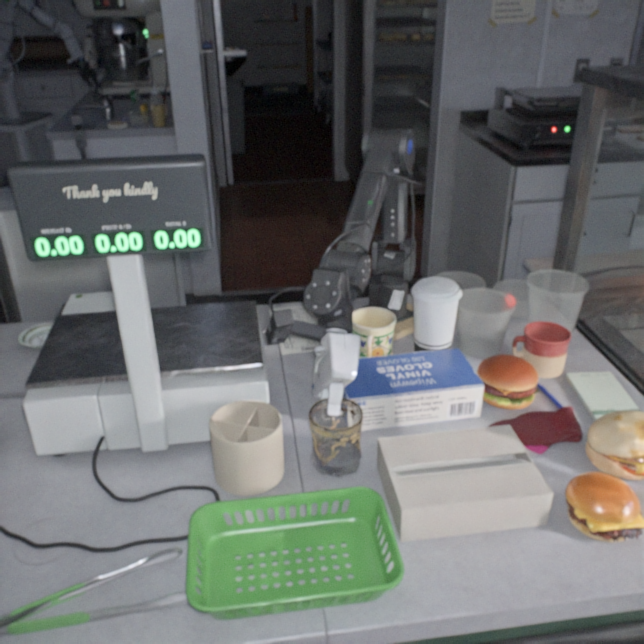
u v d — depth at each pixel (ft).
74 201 2.828
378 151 3.923
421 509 2.949
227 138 17.565
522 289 5.360
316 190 17.641
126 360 3.248
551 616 2.770
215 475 3.378
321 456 3.367
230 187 17.966
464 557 2.946
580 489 3.052
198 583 2.734
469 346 4.570
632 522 2.999
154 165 2.807
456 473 3.142
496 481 3.091
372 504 3.092
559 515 3.163
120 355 3.587
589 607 2.778
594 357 4.425
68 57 17.973
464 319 4.918
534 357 4.167
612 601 2.781
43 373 3.436
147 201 2.872
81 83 17.231
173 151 10.918
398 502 3.000
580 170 4.660
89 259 9.650
